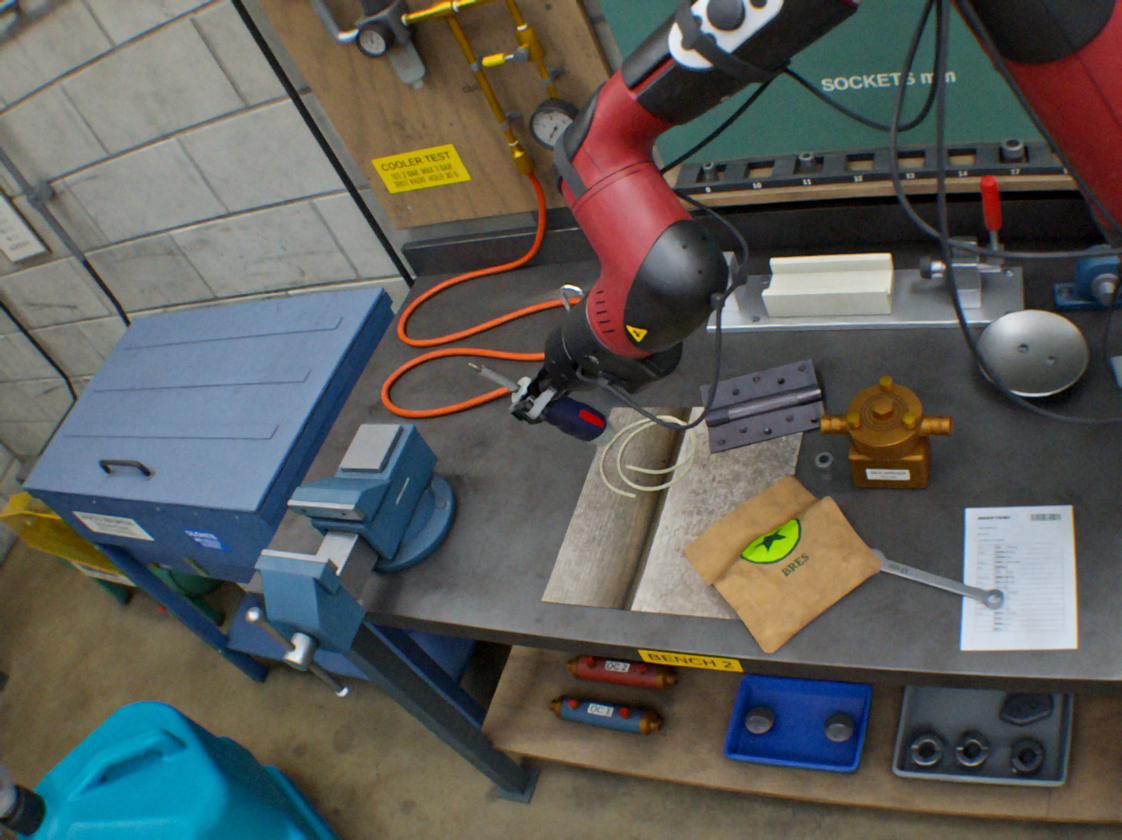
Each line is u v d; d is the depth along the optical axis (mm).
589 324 843
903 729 1503
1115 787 1308
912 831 1593
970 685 894
